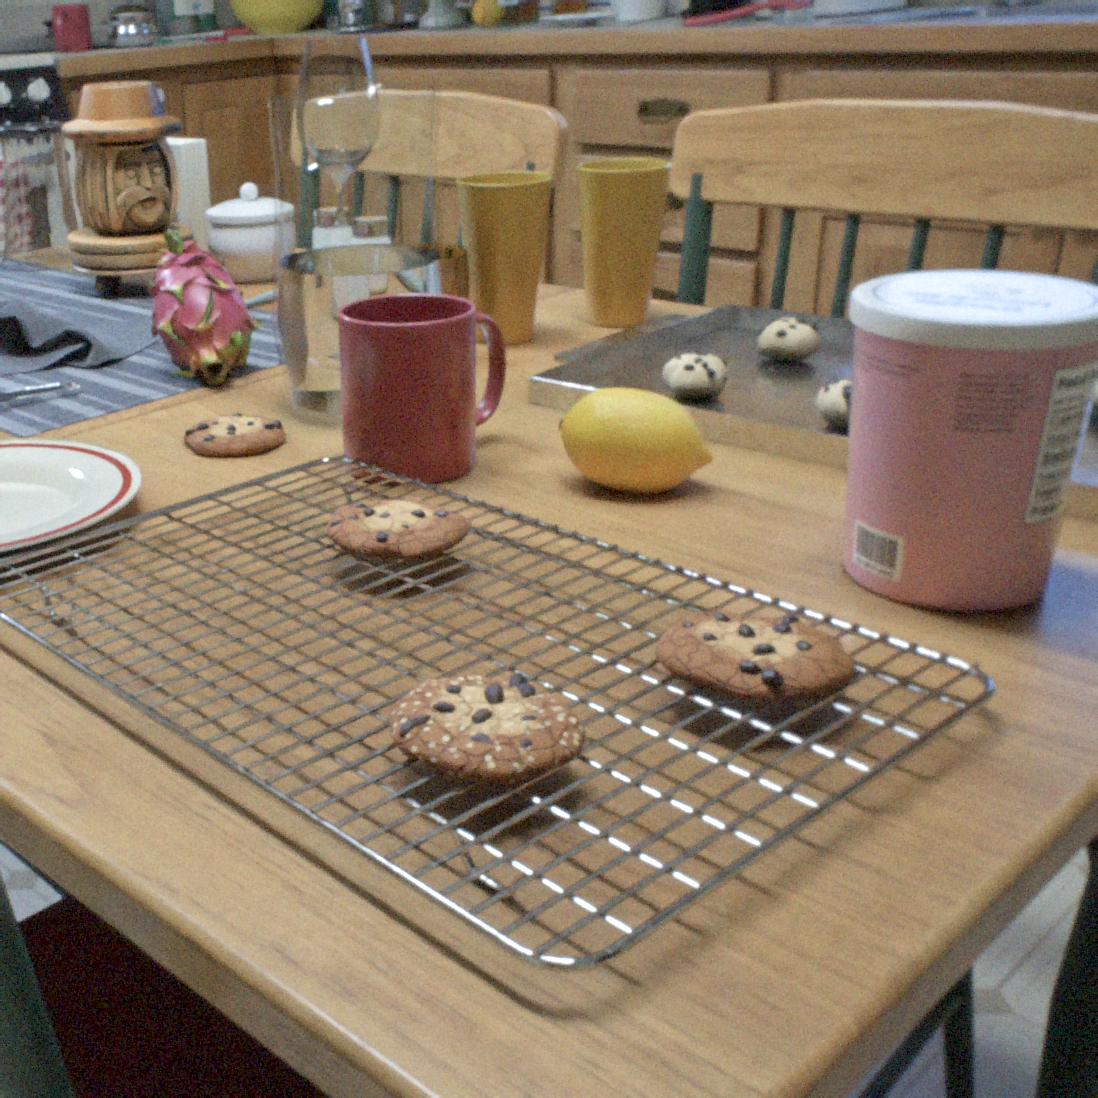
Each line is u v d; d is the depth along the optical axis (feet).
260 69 10.403
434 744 1.594
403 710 1.669
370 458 2.654
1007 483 1.917
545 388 3.058
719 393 3.006
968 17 7.940
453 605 2.139
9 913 1.398
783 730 1.739
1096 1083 3.220
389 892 1.479
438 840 1.562
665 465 2.461
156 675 1.979
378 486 2.657
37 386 3.477
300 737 1.695
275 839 1.583
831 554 2.234
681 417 2.472
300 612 2.014
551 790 1.644
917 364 1.907
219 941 1.423
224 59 9.994
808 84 7.346
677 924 1.402
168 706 1.892
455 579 2.088
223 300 3.394
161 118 4.309
